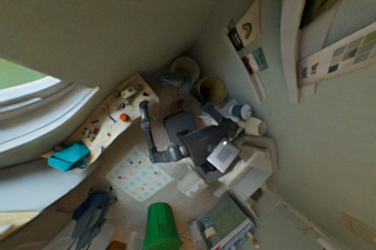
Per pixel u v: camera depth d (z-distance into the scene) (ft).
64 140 2.678
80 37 1.034
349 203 2.830
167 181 6.225
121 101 2.902
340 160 2.157
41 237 4.377
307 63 1.459
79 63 1.218
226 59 2.983
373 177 2.099
